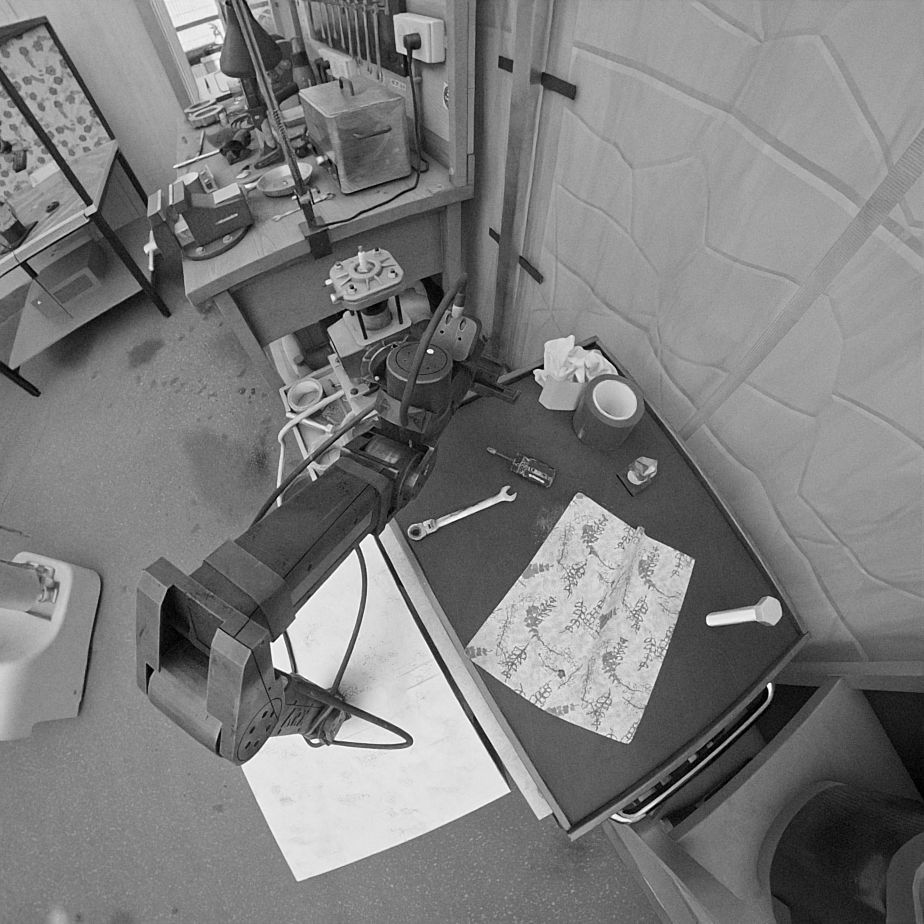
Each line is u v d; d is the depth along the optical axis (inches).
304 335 54.98
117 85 58.02
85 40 47.51
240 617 7.27
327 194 32.83
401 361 14.61
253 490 57.45
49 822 33.48
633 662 18.40
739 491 25.72
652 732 16.88
